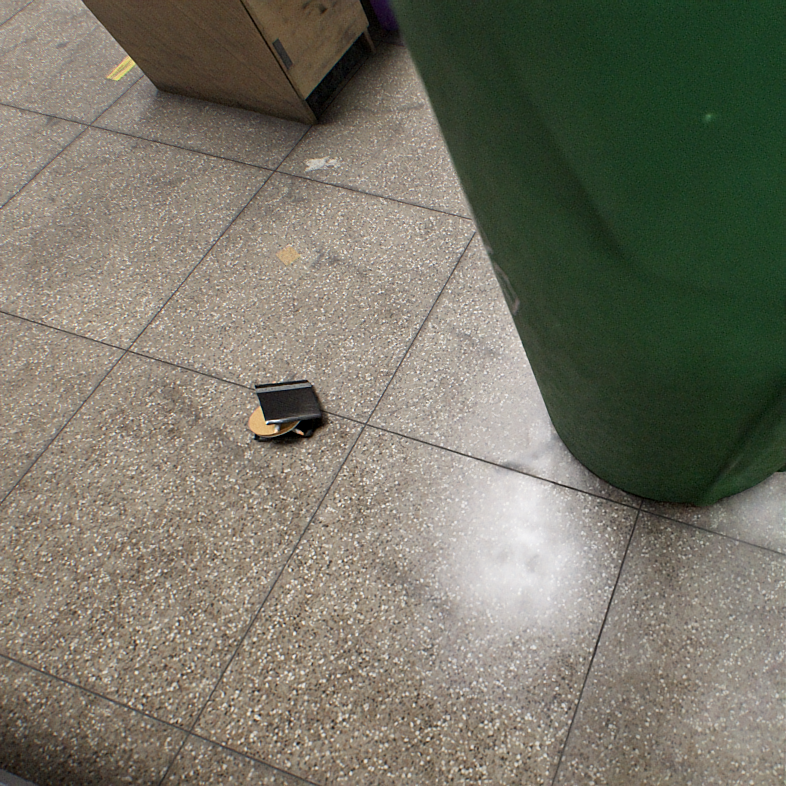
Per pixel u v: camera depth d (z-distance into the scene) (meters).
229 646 0.751
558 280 0.342
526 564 0.793
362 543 0.808
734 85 0.161
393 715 0.713
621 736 0.701
